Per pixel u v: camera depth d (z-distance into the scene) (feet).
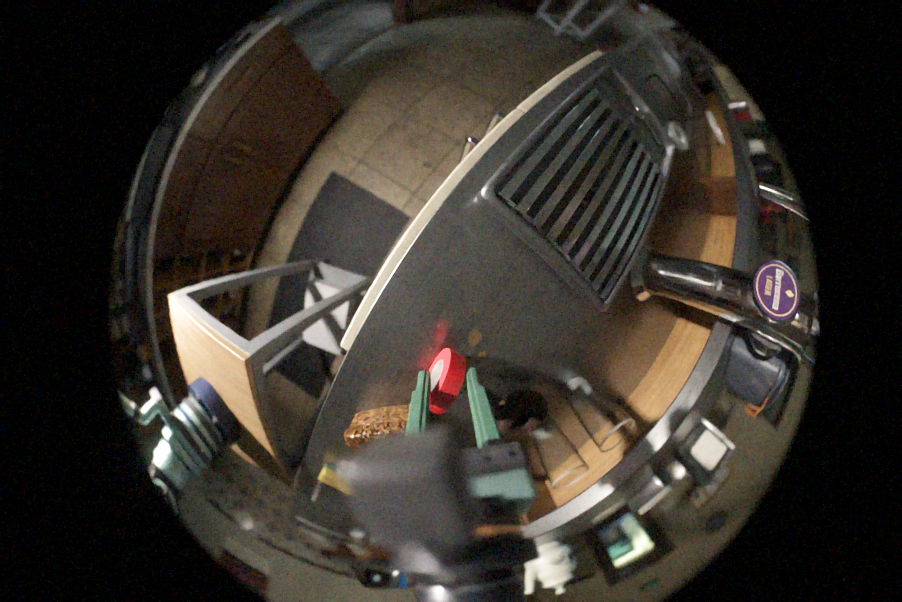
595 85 0.515
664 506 2.786
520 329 0.850
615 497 0.575
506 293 0.799
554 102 0.578
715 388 0.524
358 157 2.839
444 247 0.722
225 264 1.987
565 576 0.416
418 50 2.066
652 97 0.520
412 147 2.942
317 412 1.875
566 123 0.527
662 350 1.090
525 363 0.903
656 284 0.722
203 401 0.469
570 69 0.575
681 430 0.486
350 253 3.317
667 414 0.524
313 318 1.381
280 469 0.856
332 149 2.678
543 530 0.584
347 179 2.927
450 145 3.018
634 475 0.486
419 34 1.806
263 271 1.594
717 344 0.422
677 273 0.582
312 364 3.776
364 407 0.866
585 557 3.437
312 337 2.811
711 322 0.746
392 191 3.141
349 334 0.879
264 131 1.199
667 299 0.966
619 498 0.637
